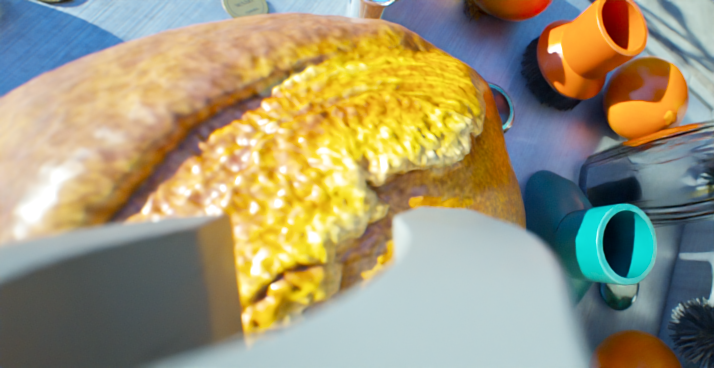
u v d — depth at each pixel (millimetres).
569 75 305
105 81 121
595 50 275
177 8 220
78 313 51
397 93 154
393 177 145
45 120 111
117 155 108
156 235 62
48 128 110
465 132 166
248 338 112
